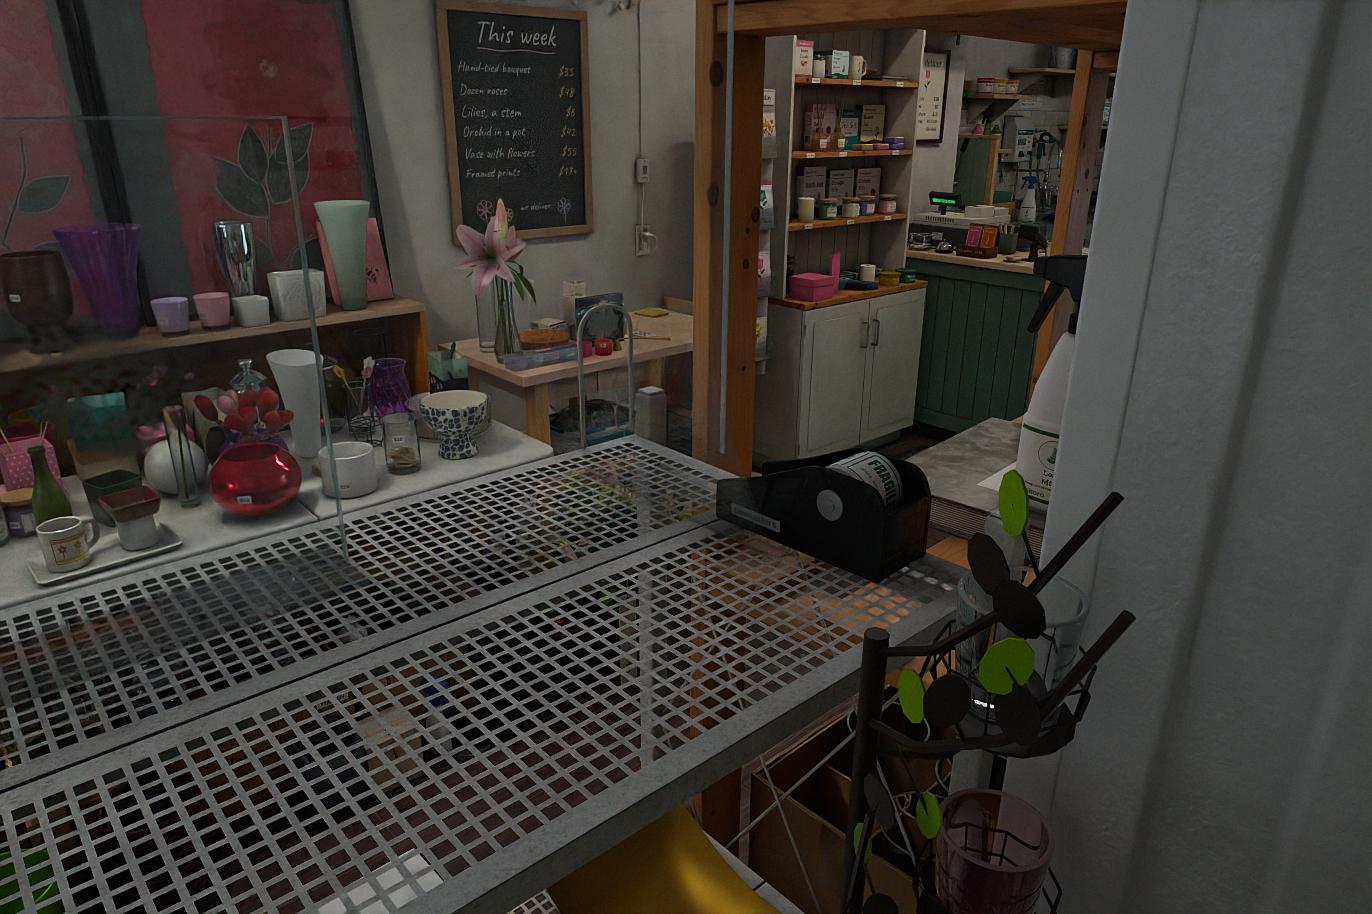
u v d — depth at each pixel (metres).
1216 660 0.432
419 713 2.332
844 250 4.305
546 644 2.779
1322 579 0.390
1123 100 0.399
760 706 0.459
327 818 0.384
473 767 2.254
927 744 0.373
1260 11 0.354
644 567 0.627
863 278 4.168
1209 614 0.430
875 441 4.425
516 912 1.847
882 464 0.601
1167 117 0.387
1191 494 0.418
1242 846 0.444
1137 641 0.454
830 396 3.985
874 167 4.264
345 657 0.498
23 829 2.045
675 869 0.856
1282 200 0.364
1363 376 0.362
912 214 4.631
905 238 4.265
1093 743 0.486
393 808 0.390
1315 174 0.358
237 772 2.028
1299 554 0.395
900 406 4.377
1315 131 0.354
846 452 0.635
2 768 2.235
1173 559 0.431
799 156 3.646
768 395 3.999
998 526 0.578
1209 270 0.390
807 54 3.614
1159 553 0.435
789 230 3.723
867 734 0.444
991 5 0.583
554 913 1.846
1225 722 0.436
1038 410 0.912
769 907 0.799
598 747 0.429
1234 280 0.384
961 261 4.152
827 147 3.961
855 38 3.967
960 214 4.516
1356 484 0.372
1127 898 0.496
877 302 4.035
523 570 0.594
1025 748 0.410
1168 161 0.391
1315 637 0.397
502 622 0.533
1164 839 0.474
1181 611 0.434
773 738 0.454
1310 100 0.351
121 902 1.858
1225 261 0.384
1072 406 0.450
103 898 0.344
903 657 0.522
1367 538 0.374
